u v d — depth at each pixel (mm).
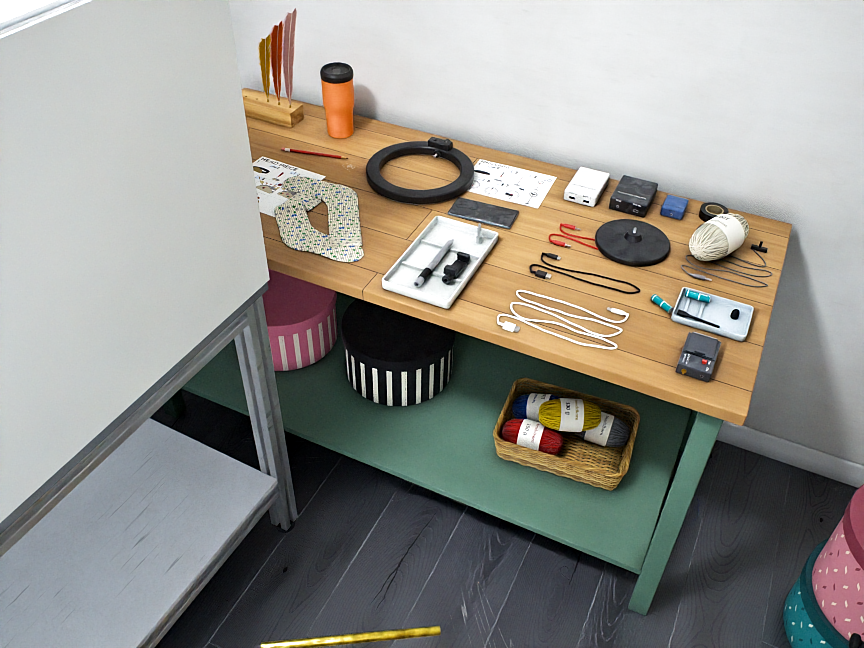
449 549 2008
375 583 1933
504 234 1734
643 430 2093
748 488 2166
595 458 2011
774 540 2043
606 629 1854
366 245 1695
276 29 1939
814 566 1778
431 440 2055
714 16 1619
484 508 1903
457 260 1635
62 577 1670
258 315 1569
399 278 1605
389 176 1906
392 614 1873
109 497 1824
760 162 1759
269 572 1950
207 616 1861
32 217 992
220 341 1481
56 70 953
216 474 1879
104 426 1240
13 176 948
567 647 1820
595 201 1811
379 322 2134
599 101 1840
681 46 1684
